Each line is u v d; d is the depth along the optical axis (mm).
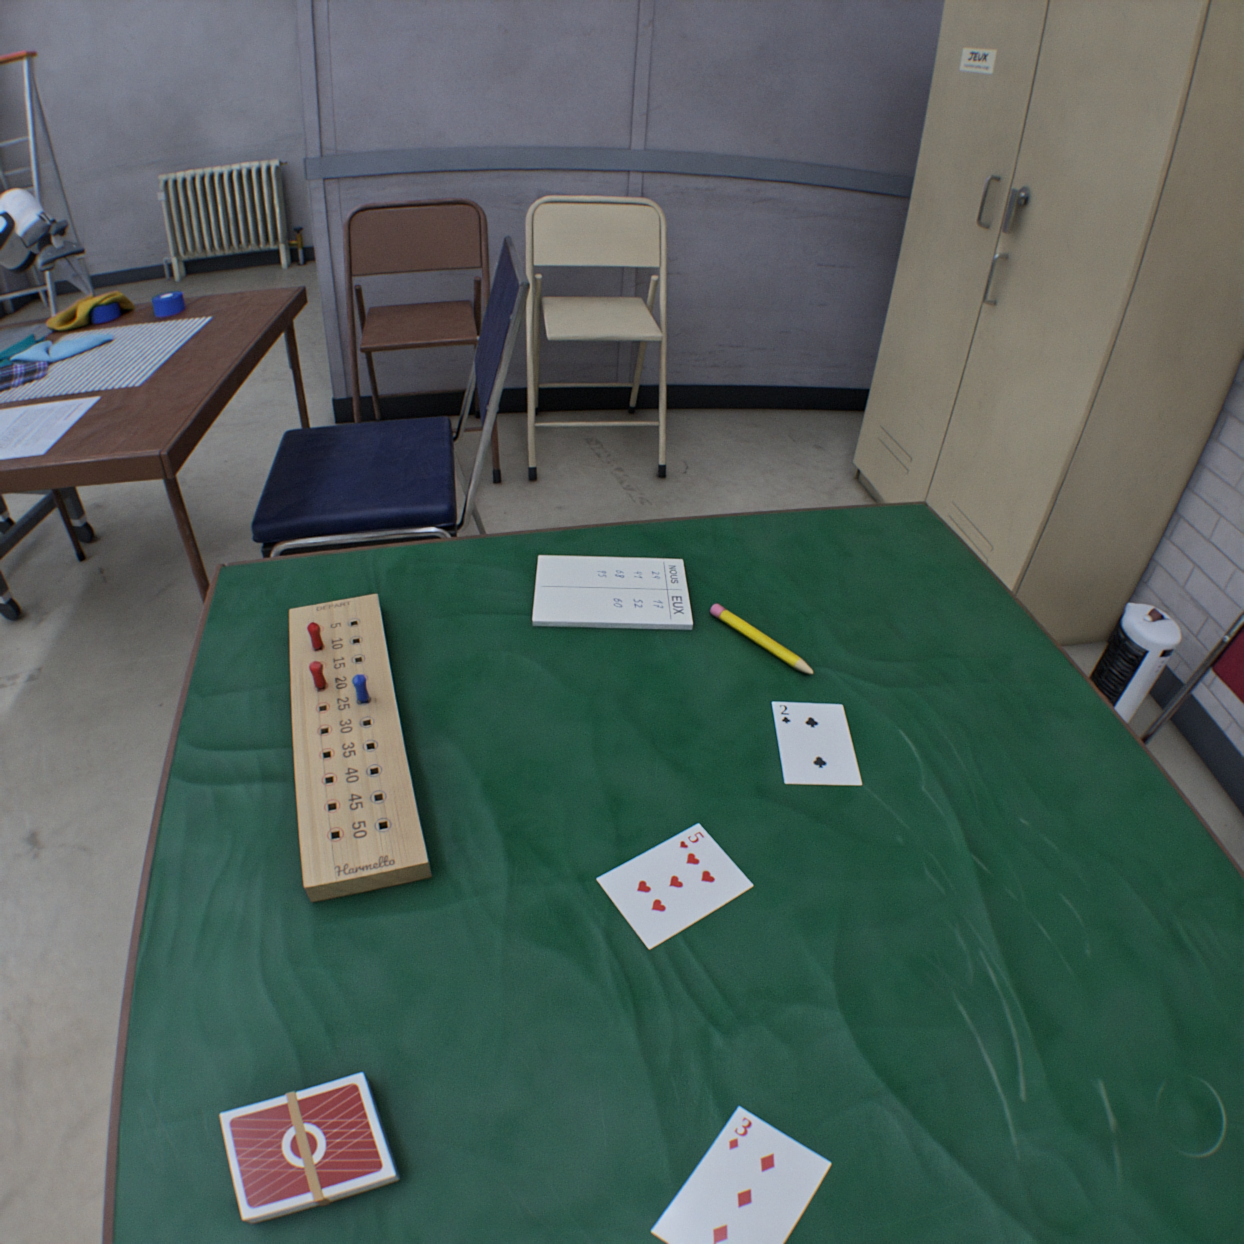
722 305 2570
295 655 621
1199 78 922
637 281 2469
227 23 3492
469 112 2013
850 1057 405
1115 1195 323
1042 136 1316
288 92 3867
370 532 1312
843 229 2434
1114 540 1623
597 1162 355
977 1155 353
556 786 559
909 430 2065
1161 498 1559
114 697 1530
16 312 4053
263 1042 390
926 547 842
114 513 2117
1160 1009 415
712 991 439
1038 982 439
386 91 1923
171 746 559
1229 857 512
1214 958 441
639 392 2742
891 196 2368
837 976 448
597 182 2224
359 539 1307
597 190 2242
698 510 2247
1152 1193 320
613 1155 359
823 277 2547
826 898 493
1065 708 646
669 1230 327
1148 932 463
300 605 704
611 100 2055
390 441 1528
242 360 1225
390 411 2621
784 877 506
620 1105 382
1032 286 1459
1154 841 527
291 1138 336
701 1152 361
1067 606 1746
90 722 1466
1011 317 1550
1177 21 894
